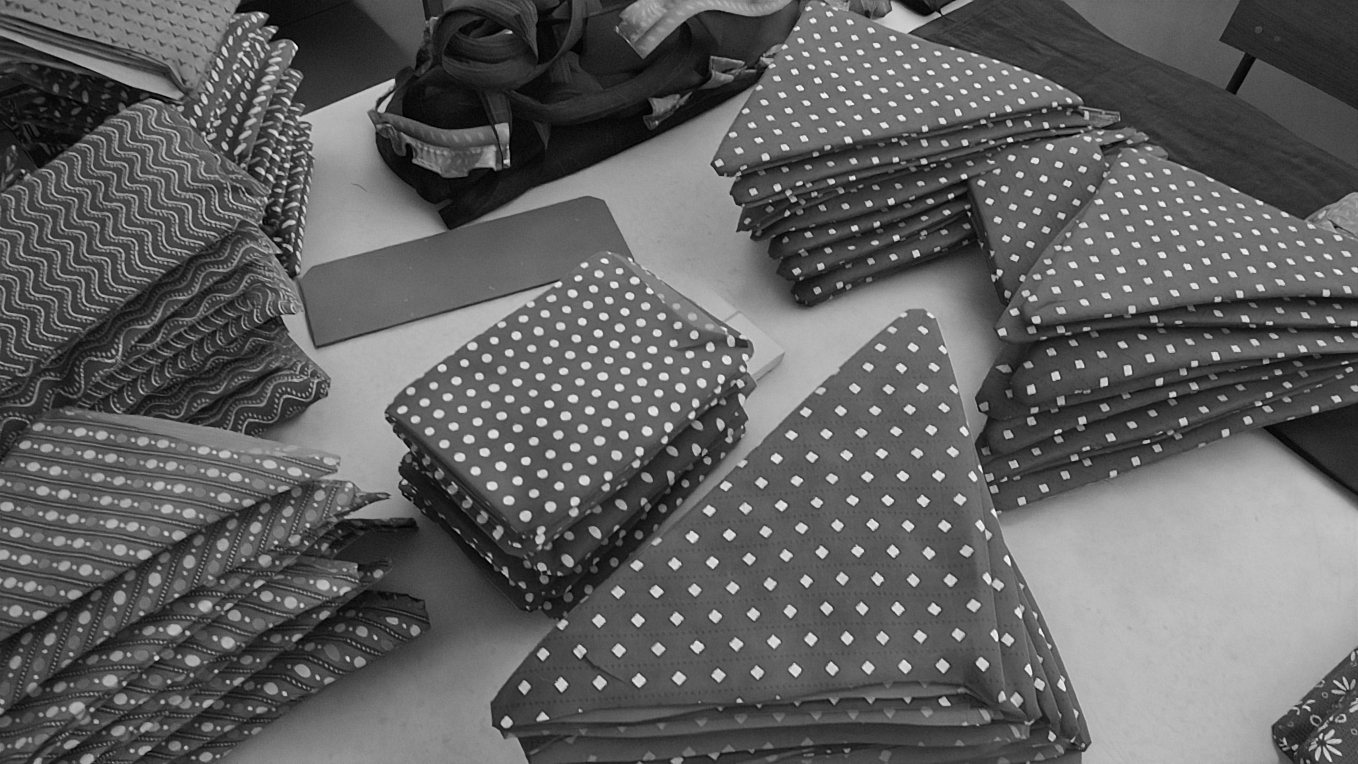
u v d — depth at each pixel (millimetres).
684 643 620
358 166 1023
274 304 779
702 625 625
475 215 977
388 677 713
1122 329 805
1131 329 806
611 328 742
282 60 920
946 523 654
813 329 906
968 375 878
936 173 949
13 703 588
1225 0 1817
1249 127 1028
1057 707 648
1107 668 725
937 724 595
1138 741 695
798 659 609
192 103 828
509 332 736
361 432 834
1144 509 802
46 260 698
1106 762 686
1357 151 1760
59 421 673
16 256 700
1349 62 1558
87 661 607
